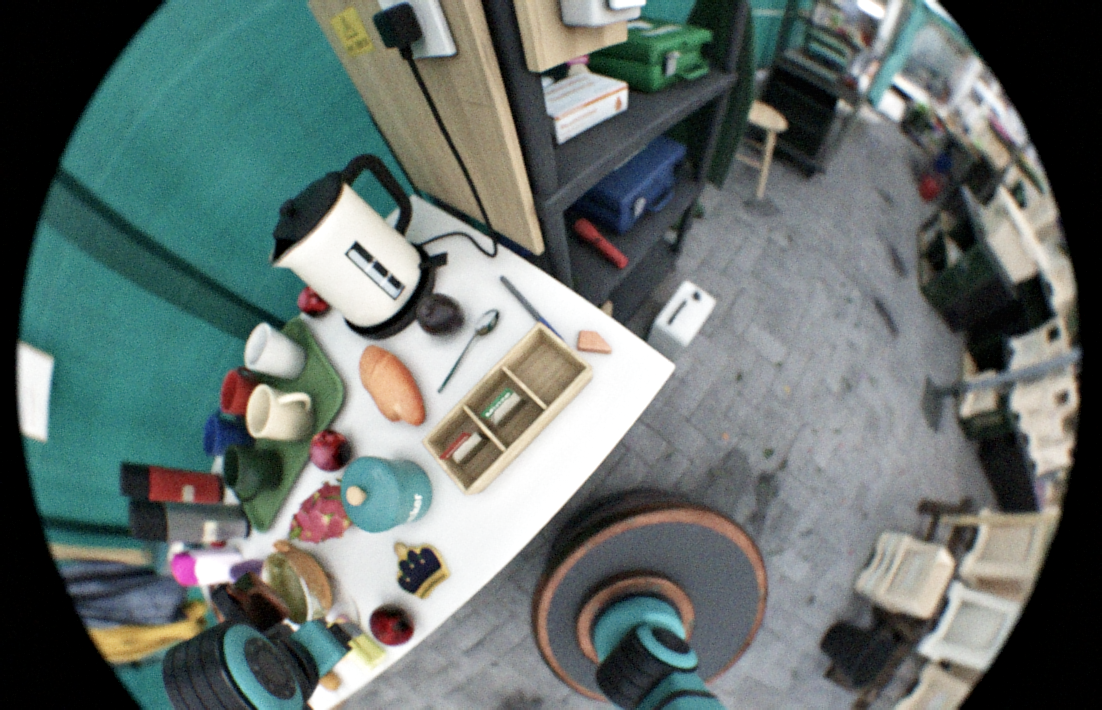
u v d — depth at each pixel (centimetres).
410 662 88.0
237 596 13.2
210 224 32.5
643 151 67.3
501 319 42.4
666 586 50.6
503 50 16.2
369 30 16.1
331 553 35.1
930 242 96.7
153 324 28.5
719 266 123.4
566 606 55.9
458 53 16.1
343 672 28.1
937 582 35.2
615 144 35.0
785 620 74.5
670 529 58.4
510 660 86.1
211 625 63.4
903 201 122.3
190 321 37.1
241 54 15.3
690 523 58.1
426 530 35.1
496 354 41.0
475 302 43.8
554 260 45.8
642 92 39.7
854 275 112.5
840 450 91.8
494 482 36.0
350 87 37.3
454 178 38.1
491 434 33.2
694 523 57.9
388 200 65.7
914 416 85.6
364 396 41.9
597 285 71.3
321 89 33.1
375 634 25.6
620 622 44.7
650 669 29.5
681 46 32.7
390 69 21.6
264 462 36.2
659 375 37.3
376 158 32.1
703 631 49.0
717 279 121.5
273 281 53.6
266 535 37.0
